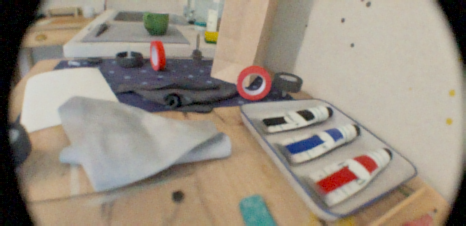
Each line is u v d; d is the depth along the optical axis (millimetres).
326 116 339
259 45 427
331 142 275
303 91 481
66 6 1413
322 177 229
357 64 361
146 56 549
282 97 426
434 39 239
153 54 442
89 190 173
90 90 314
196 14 1310
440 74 239
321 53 435
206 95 339
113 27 665
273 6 444
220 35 415
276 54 582
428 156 264
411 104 282
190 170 218
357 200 214
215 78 456
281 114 339
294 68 519
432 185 258
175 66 481
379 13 309
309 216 191
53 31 1228
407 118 290
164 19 608
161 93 303
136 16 1155
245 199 190
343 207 204
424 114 266
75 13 1468
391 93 310
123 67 429
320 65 442
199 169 221
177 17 1118
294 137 289
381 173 260
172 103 323
